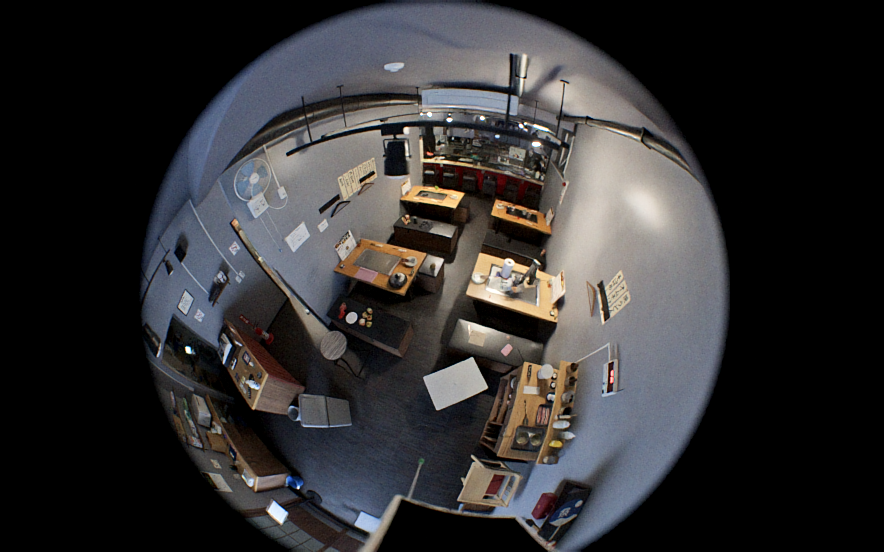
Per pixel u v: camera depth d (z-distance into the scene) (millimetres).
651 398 335
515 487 905
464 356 2246
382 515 1084
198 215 748
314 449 1592
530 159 5362
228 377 1898
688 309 233
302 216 1645
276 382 1526
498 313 2820
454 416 2006
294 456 1436
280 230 1428
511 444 1121
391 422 1956
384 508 1172
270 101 86
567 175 2249
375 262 2497
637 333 636
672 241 362
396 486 1420
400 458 1674
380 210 3082
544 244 3303
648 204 545
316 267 2128
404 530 79
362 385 2222
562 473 646
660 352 393
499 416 1671
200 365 1311
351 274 2393
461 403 2100
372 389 2198
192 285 903
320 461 1495
